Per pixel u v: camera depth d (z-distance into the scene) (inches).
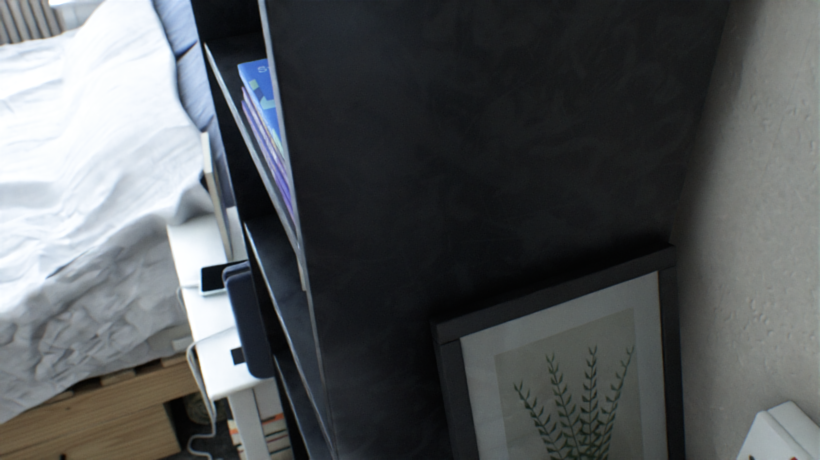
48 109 77.71
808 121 17.83
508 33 15.31
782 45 17.95
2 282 56.69
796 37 17.50
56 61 86.38
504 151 17.24
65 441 63.60
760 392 22.12
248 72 22.14
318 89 14.31
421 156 16.33
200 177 57.58
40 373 57.26
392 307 18.89
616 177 19.38
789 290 19.90
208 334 46.20
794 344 20.26
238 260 51.13
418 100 15.41
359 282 17.88
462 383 19.93
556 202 19.02
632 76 17.45
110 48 76.42
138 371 63.02
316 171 15.44
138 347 60.86
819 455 19.47
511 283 20.25
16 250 59.16
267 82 21.60
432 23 14.46
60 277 54.06
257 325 40.15
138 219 54.60
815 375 19.83
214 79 29.83
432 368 21.11
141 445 67.65
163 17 79.94
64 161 66.94
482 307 19.66
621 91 17.60
